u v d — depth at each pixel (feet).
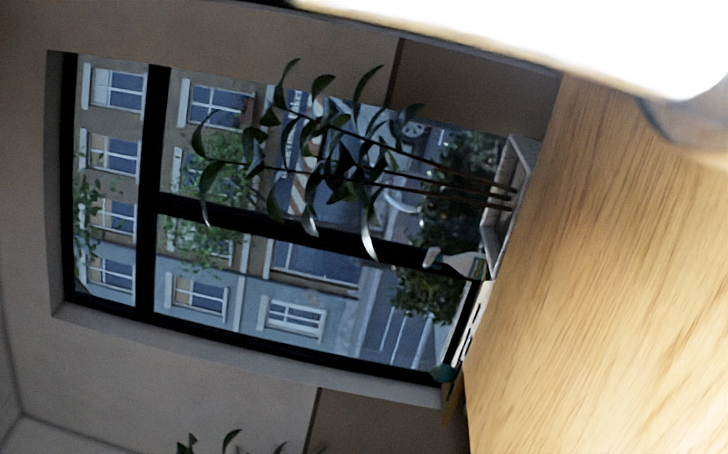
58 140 7.571
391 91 6.588
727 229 0.637
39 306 8.336
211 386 8.682
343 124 7.032
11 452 8.699
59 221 8.157
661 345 0.739
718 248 0.650
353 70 6.514
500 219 6.565
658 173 0.851
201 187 5.738
